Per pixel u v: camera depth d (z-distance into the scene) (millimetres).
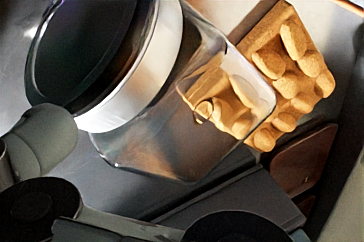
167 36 156
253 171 472
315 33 350
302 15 322
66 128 82
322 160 579
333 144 555
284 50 311
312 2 316
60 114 82
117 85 147
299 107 385
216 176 457
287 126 388
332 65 408
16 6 197
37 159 74
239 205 440
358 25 378
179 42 163
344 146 529
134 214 423
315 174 618
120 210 401
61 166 306
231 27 290
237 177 468
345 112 492
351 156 523
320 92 388
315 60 326
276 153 474
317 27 345
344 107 490
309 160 568
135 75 149
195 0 255
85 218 52
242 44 300
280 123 386
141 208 421
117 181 360
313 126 495
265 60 300
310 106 383
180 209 447
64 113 83
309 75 344
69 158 304
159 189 411
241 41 302
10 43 210
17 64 222
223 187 462
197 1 256
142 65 149
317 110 467
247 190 453
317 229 746
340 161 557
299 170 576
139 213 427
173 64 162
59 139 79
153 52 151
